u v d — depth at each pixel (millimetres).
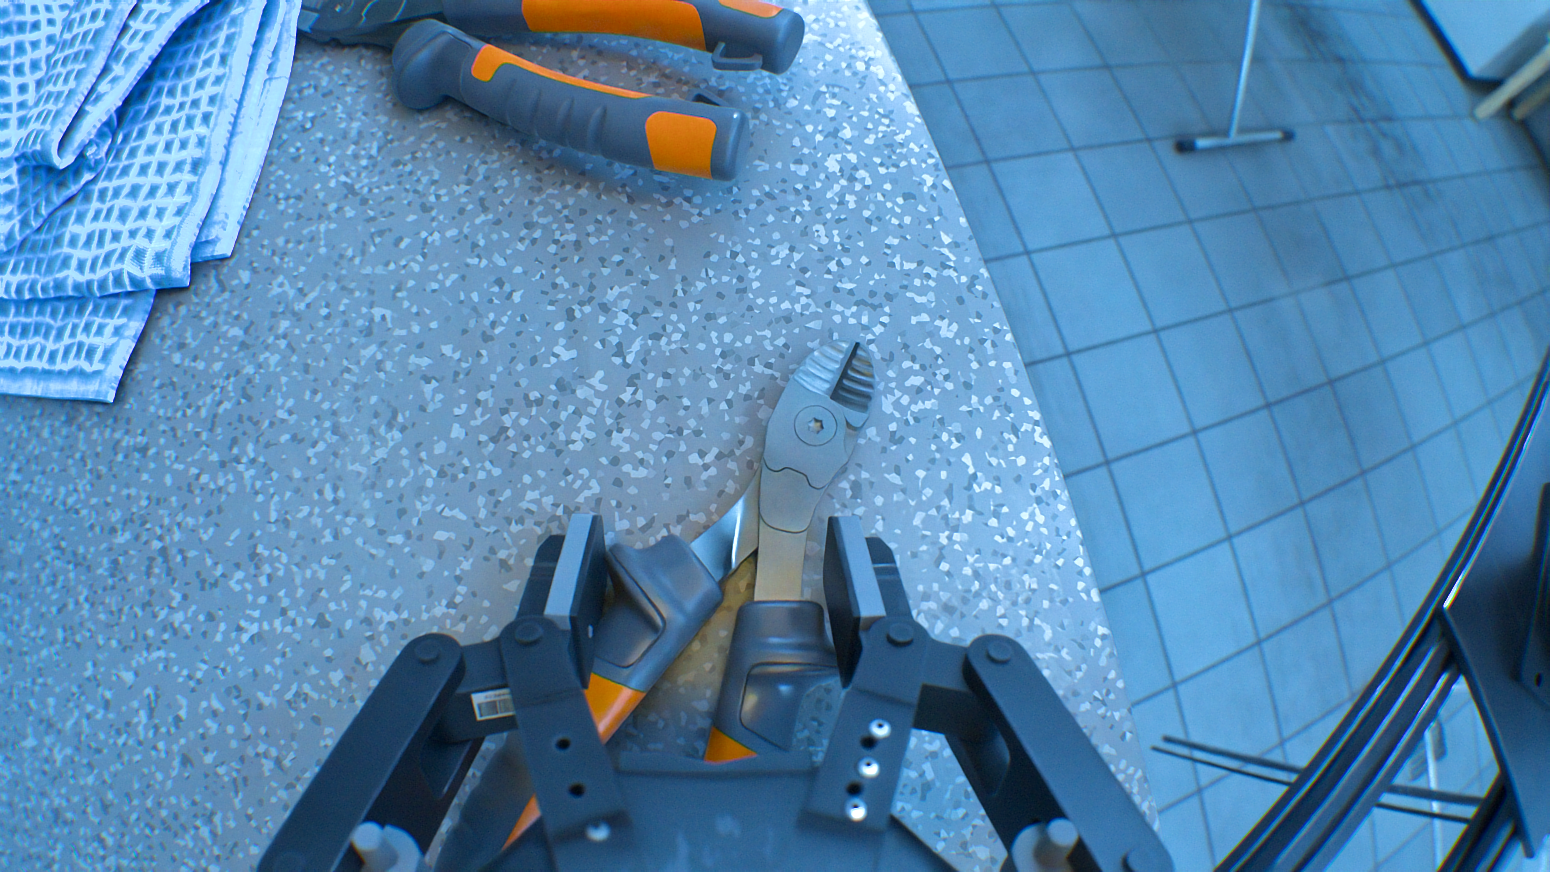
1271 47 1482
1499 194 1458
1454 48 1572
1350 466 1177
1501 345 1303
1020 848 98
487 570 176
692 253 204
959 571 184
